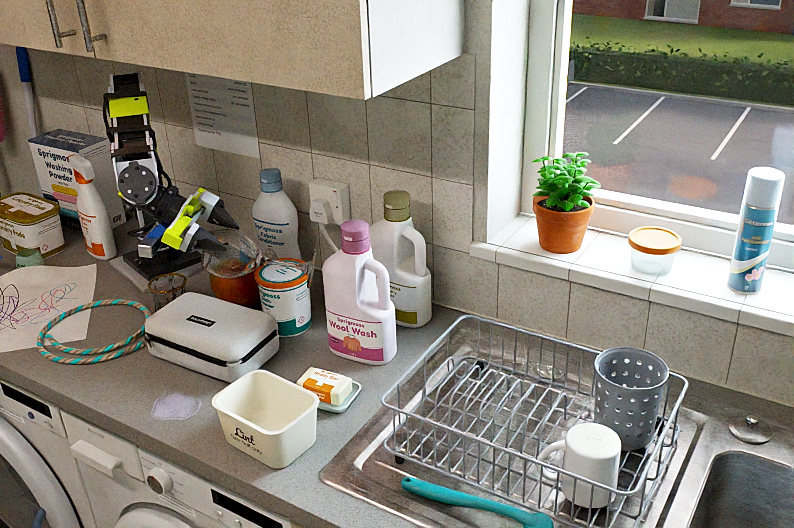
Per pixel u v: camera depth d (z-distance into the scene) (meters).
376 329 1.451
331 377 1.402
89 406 1.415
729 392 1.389
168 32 1.332
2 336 1.628
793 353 1.311
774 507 1.259
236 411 1.332
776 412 1.338
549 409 1.338
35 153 2.020
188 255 1.863
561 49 1.490
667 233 1.434
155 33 1.350
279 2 1.180
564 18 1.463
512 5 1.411
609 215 1.568
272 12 1.195
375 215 1.676
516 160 1.593
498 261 1.536
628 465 1.244
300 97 1.648
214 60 1.302
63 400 1.457
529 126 1.580
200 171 1.918
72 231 2.066
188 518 1.490
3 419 1.727
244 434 1.257
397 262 1.553
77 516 1.776
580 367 1.355
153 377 1.485
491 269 1.572
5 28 1.572
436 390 1.428
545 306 1.540
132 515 1.533
